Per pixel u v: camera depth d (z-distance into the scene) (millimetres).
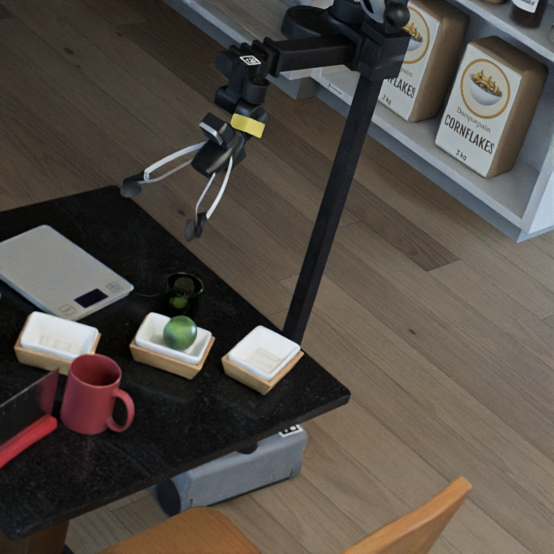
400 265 4320
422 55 4783
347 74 5087
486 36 4907
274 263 4139
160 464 2192
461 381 3893
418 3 4772
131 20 5257
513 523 3440
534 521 3467
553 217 4586
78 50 4936
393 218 4550
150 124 4633
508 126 4589
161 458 2204
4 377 2260
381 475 3463
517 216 4535
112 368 2227
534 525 3454
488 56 4578
